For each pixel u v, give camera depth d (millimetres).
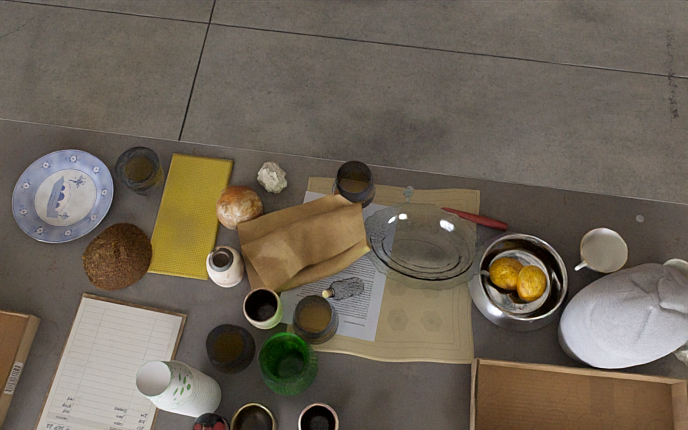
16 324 1321
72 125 2323
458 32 2463
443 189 1429
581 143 2292
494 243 1328
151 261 1369
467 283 1353
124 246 1350
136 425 1249
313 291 1347
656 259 1371
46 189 1425
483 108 2344
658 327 1094
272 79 2390
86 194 1421
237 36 2458
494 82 2383
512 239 1349
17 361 1261
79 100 2360
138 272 1354
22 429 1251
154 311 1330
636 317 1097
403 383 1281
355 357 1299
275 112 2340
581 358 1236
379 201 1419
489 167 2260
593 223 1400
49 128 1487
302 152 2282
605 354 1144
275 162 1454
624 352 1111
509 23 2477
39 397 1273
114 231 1380
